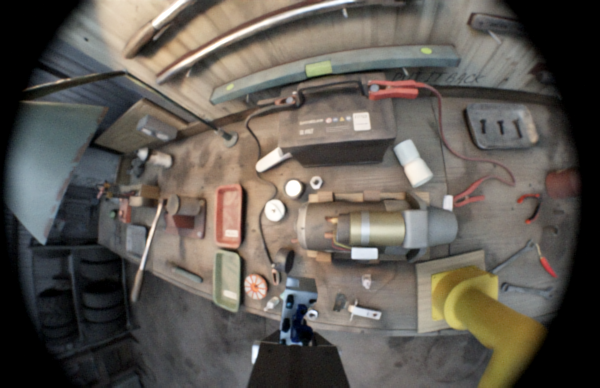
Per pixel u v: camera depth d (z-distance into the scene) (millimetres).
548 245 231
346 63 292
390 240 245
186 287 636
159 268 716
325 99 342
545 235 239
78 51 207
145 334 2143
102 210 1147
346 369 1133
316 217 347
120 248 916
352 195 445
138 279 418
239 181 597
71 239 1762
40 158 55
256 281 504
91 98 478
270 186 552
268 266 502
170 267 647
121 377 1903
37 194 56
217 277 553
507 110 299
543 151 257
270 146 572
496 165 324
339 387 93
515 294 257
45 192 59
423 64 252
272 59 339
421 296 355
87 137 79
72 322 1306
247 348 1467
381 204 326
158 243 735
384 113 297
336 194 460
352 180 468
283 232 518
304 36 277
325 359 127
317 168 507
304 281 250
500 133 312
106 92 487
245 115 594
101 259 1874
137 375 2140
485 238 320
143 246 783
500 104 295
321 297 454
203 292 601
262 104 377
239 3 203
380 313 379
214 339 1617
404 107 436
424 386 870
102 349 1678
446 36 210
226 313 1598
